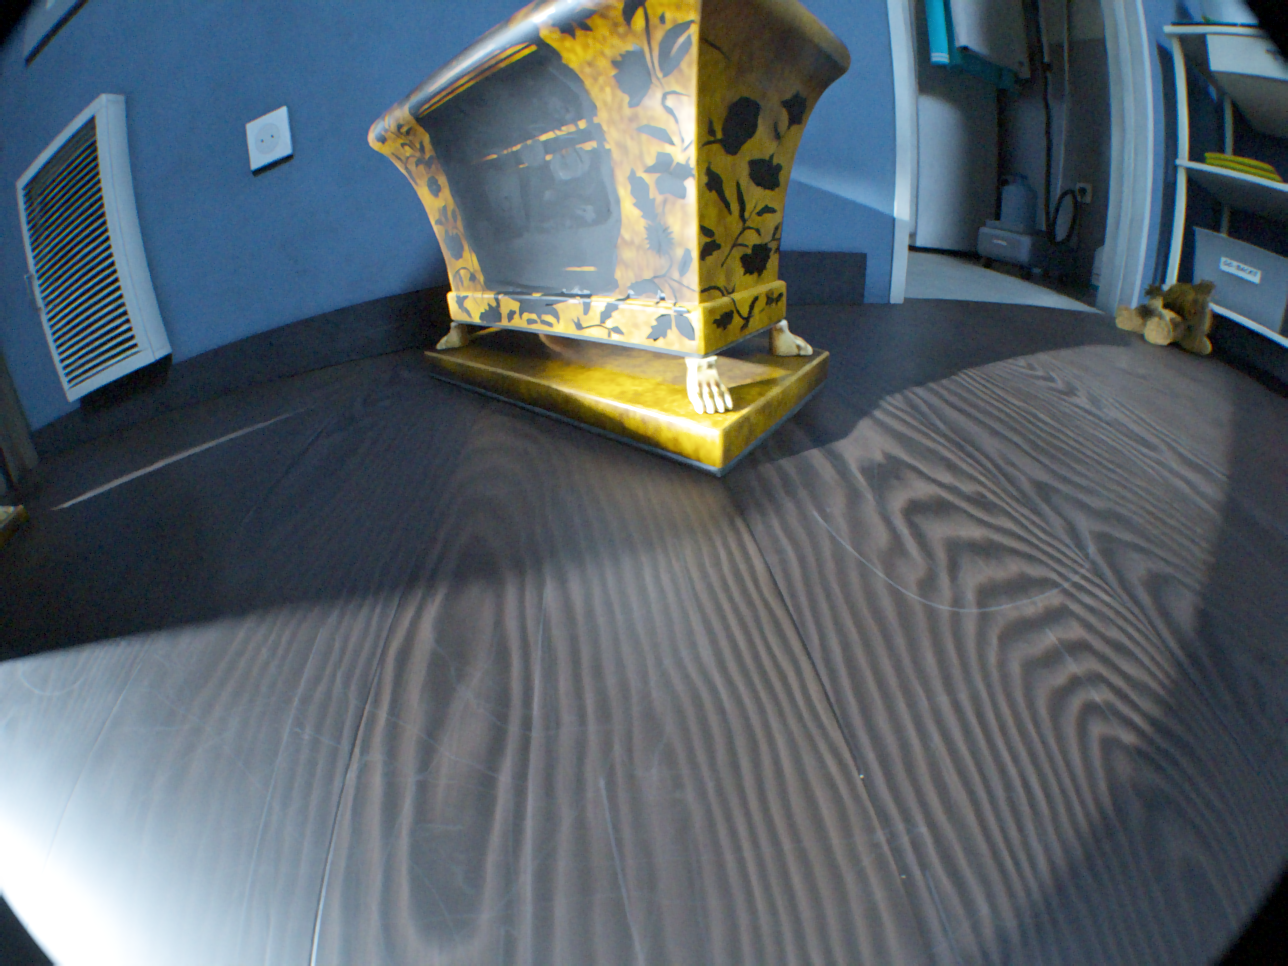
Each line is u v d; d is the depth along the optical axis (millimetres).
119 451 484
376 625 194
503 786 130
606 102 222
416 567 230
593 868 105
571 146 261
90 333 490
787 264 661
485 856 108
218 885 75
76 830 59
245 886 79
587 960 80
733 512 252
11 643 128
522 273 373
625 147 240
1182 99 361
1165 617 131
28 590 184
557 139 263
